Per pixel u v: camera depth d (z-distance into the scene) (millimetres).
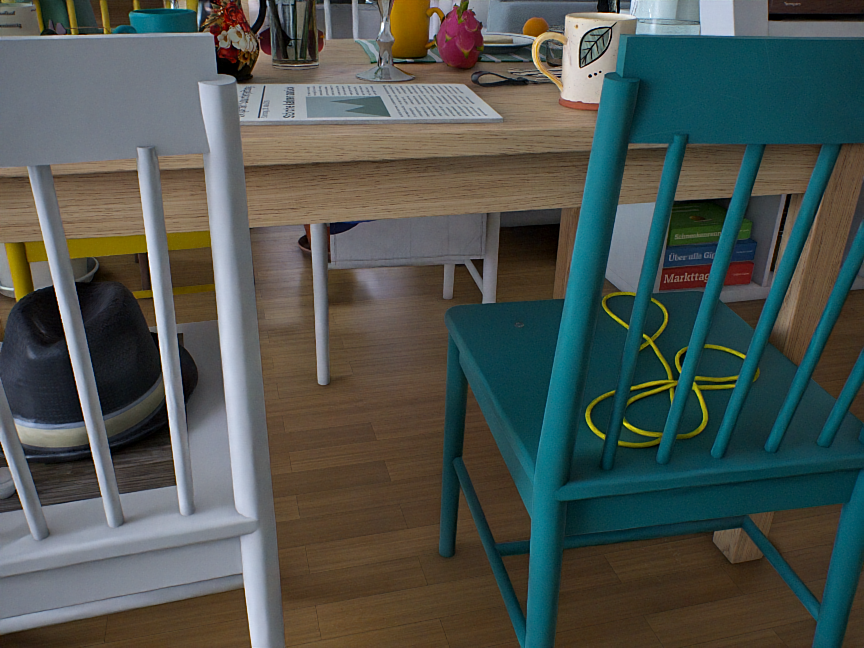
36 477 773
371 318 2163
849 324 2197
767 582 1299
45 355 776
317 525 1399
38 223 830
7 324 836
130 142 521
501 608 1235
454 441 1224
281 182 878
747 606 1251
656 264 662
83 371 608
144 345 869
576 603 1248
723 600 1261
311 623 1200
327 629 1190
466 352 1036
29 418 799
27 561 680
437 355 1980
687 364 743
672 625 1212
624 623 1214
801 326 1143
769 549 1067
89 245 1488
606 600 1255
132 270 2430
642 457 827
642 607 1244
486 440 1649
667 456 811
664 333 1092
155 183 540
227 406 672
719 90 585
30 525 684
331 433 1659
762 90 588
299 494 1476
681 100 586
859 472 867
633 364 726
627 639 1186
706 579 1302
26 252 1459
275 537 760
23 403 797
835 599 926
